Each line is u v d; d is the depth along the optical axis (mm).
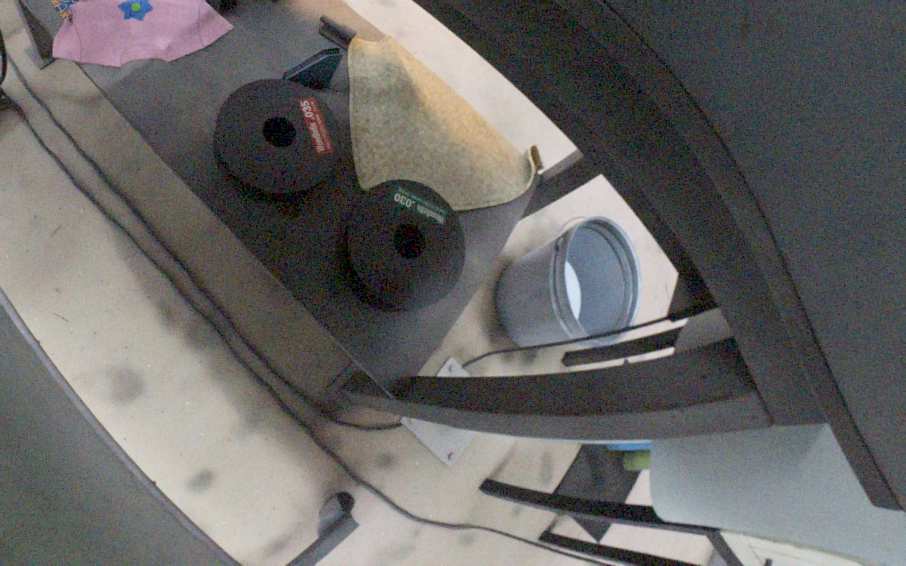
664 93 83
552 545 442
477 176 695
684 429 110
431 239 591
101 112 1057
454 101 770
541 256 719
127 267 876
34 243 894
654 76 85
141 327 815
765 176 52
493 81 1133
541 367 733
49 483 285
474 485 613
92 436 477
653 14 77
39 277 858
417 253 601
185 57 814
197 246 901
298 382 761
